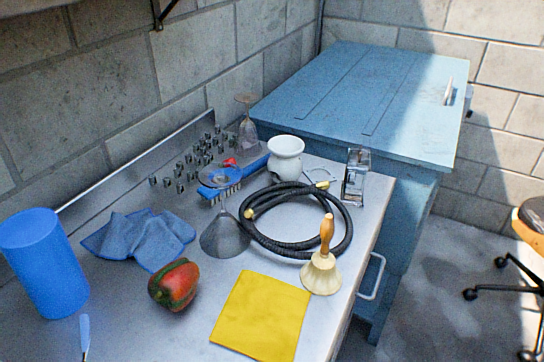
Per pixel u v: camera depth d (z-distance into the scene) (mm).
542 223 1321
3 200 665
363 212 839
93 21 721
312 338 590
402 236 1120
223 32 1133
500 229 2013
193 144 1026
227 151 1049
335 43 1784
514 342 1510
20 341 577
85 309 628
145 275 688
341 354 1471
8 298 642
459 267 1839
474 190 1966
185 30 974
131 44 827
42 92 672
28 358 556
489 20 1528
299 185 873
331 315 623
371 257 1229
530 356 1406
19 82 629
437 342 1513
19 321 606
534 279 1600
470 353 1473
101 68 774
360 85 1353
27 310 623
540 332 1424
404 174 1004
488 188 1921
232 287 663
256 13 1276
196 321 612
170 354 566
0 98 608
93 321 610
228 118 1304
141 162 903
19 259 520
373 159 1024
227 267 703
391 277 1248
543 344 1506
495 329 1559
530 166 1760
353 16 1788
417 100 1248
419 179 991
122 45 806
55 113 709
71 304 610
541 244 1295
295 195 860
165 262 711
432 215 2155
